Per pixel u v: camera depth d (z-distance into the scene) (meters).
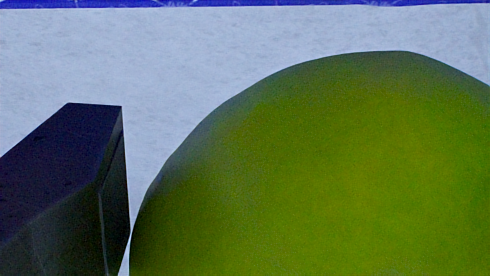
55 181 0.163
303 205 0.159
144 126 0.566
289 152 0.164
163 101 0.540
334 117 0.165
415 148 0.161
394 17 0.459
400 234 0.156
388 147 0.161
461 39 0.471
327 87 0.171
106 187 0.170
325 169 0.160
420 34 0.470
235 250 0.162
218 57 0.498
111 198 0.174
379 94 0.167
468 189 0.160
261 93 0.177
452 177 0.160
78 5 0.463
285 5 0.453
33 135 0.173
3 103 0.552
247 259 0.161
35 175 0.164
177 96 0.534
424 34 0.469
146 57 0.501
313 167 0.161
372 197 0.158
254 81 0.516
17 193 0.160
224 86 0.522
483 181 0.162
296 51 0.489
